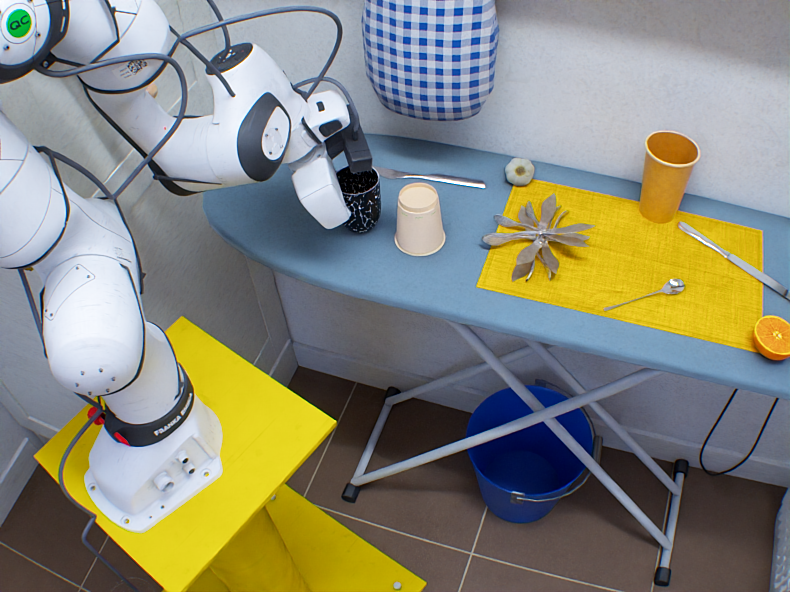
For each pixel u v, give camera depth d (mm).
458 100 1090
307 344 2006
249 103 856
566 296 1063
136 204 1205
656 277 1079
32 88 896
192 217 1392
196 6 1209
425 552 1697
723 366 965
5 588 1627
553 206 1152
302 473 1854
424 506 1779
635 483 1783
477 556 1684
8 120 596
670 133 1102
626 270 1091
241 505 945
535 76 1151
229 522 929
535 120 1217
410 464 1618
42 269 732
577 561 1657
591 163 1242
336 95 986
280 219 1201
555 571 1644
